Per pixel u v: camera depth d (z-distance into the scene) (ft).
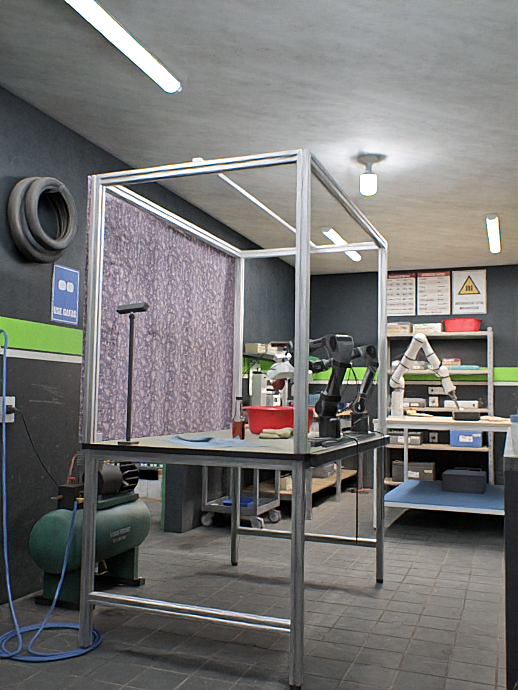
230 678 7.564
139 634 8.907
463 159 12.878
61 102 10.668
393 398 18.285
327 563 12.922
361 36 8.575
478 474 17.999
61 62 9.382
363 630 9.210
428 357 17.748
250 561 12.974
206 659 8.099
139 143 12.347
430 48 8.838
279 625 7.367
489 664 8.096
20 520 10.433
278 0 7.829
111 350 9.178
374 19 8.187
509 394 22.379
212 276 12.213
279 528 16.303
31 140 10.765
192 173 8.179
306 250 7.547
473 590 11.250
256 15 8.145
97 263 8.592
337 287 24.785
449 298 23.306
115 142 12.318
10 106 10.319
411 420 16.248
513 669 4.501
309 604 10.331
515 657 4.502
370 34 8.525
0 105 10.116
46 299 11.074
